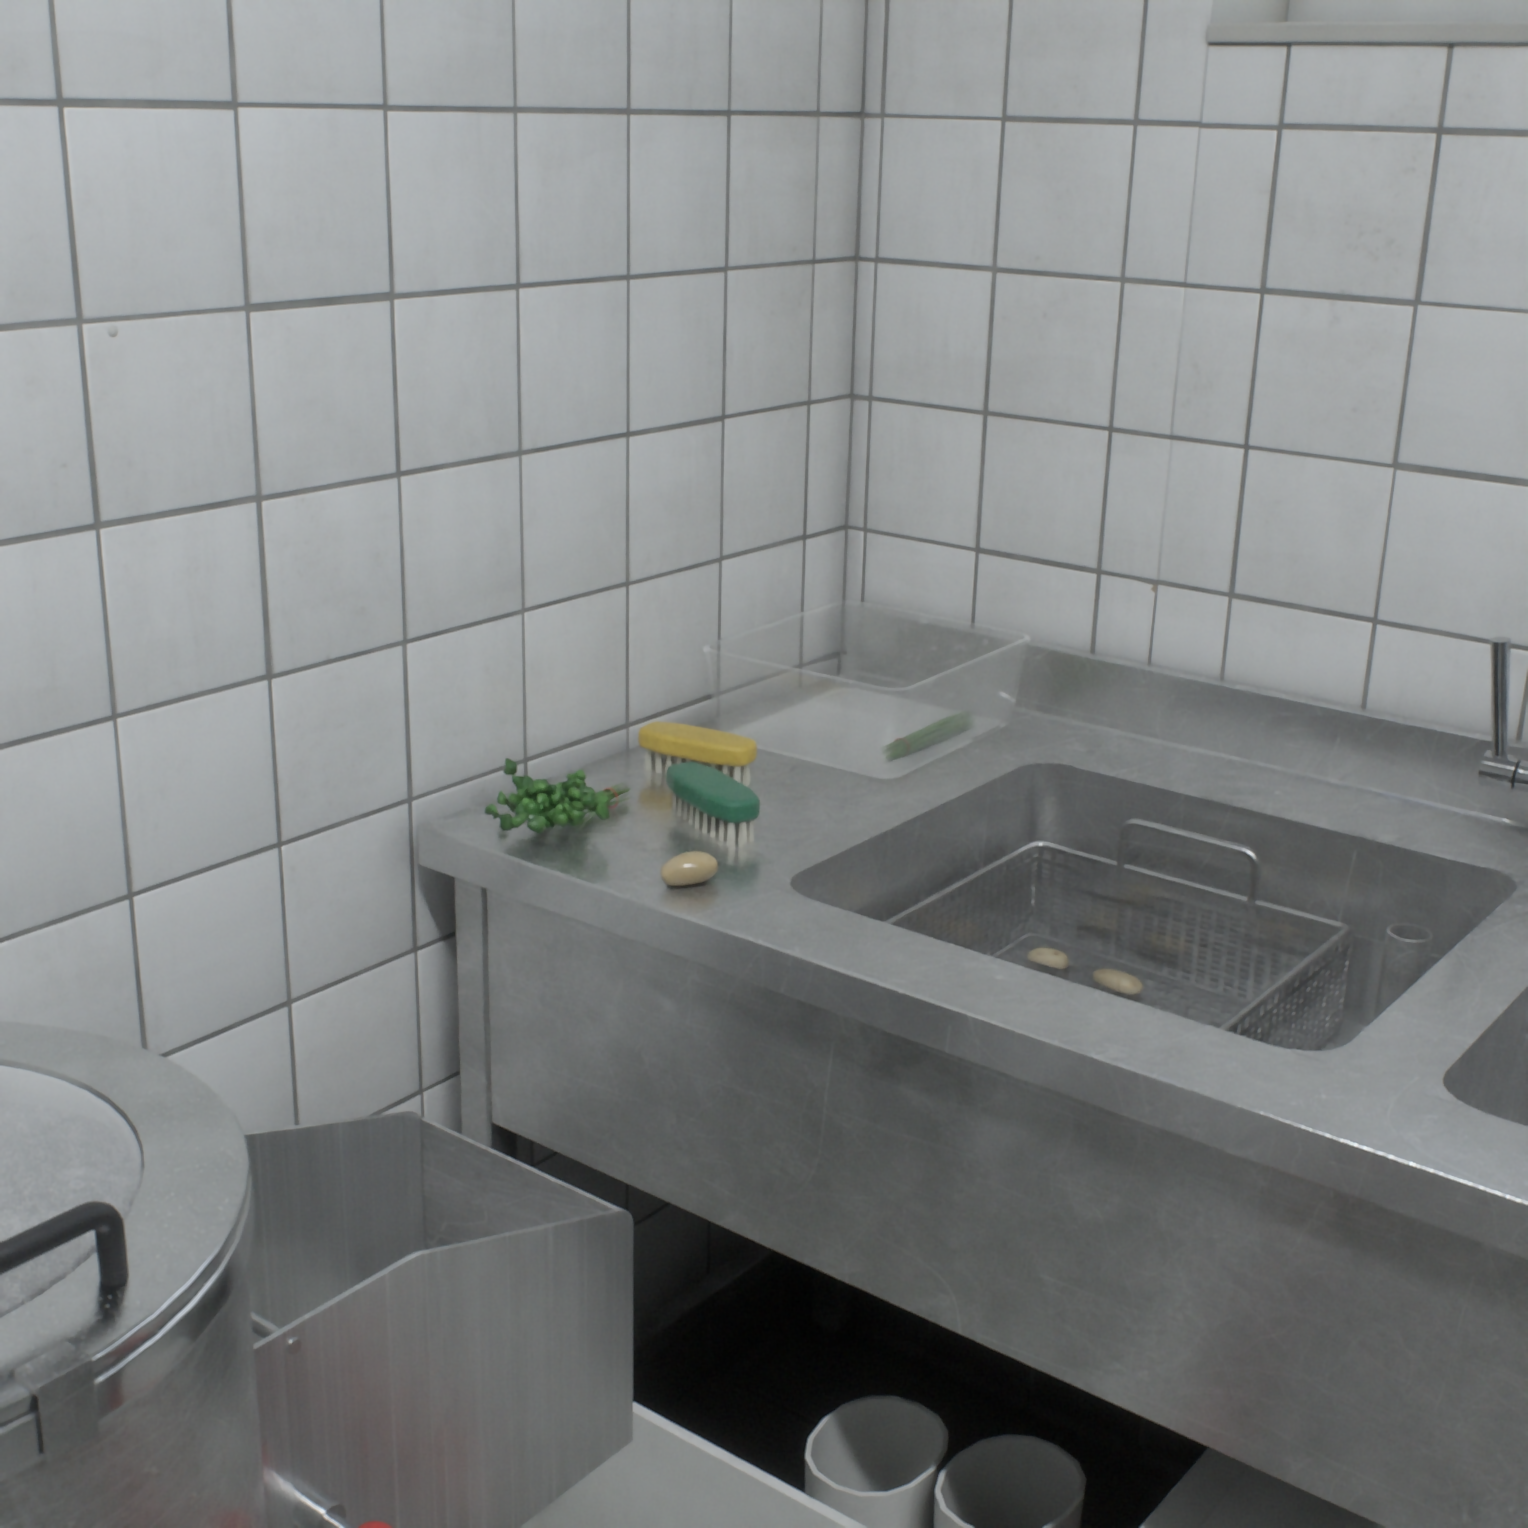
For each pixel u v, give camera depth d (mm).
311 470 1626
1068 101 1970
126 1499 941
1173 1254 1417
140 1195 1022
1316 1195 1331
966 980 1496
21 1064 1156
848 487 2261
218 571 1573
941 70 2050
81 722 1502
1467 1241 1270
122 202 1431
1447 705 1882
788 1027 1598
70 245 1407
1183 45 1882
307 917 1734
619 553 1961
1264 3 1945
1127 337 1994
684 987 1662
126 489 1488
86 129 1396
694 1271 2363
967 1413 2412
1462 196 1758
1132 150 1943
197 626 1569
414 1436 1262
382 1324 1213
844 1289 2506
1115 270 1984
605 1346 1411
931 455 2175
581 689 1960
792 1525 1621
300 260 1569
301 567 1640
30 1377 875
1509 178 1729
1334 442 1887
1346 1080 1356
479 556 1804
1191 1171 1389
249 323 1546
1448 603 1857
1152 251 1954
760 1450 2337
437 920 1866
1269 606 1971
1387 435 1853
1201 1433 1441
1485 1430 1296
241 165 1507
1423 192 1778
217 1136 1086
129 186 1433
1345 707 1931
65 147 1388
